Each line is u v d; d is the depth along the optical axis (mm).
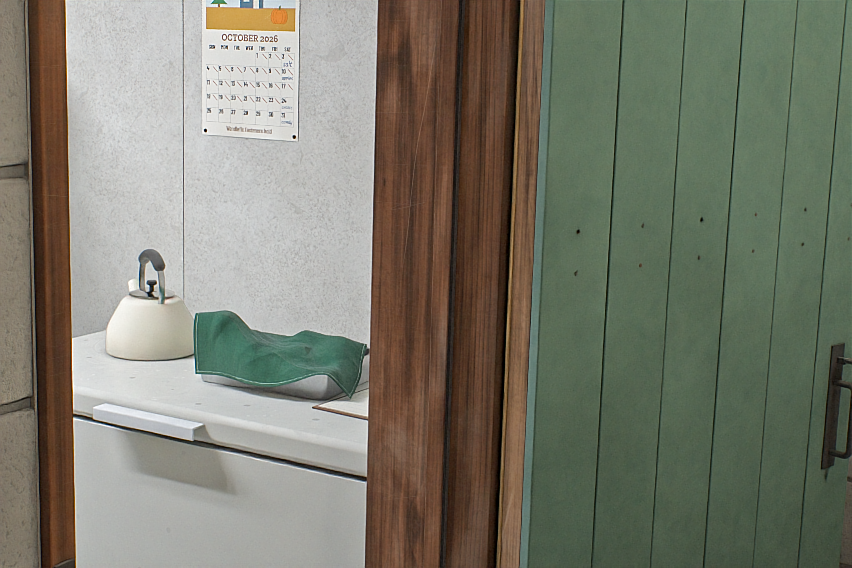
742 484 2253
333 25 2973
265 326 3191
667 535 2140
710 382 2149
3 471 1135
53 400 1159
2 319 1115
